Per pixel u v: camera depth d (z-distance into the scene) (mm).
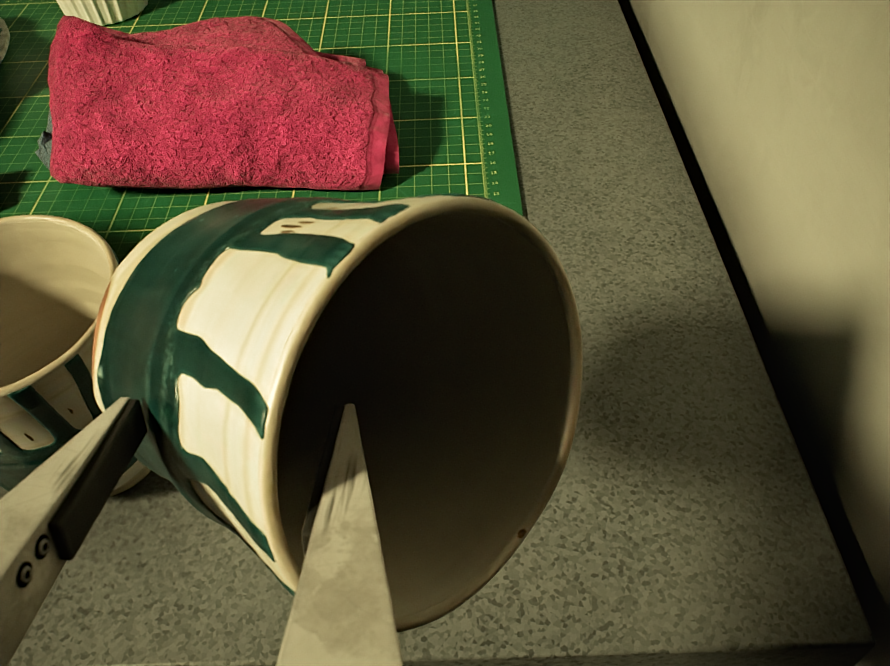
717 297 374
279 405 110
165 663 265
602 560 284
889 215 274
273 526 114
